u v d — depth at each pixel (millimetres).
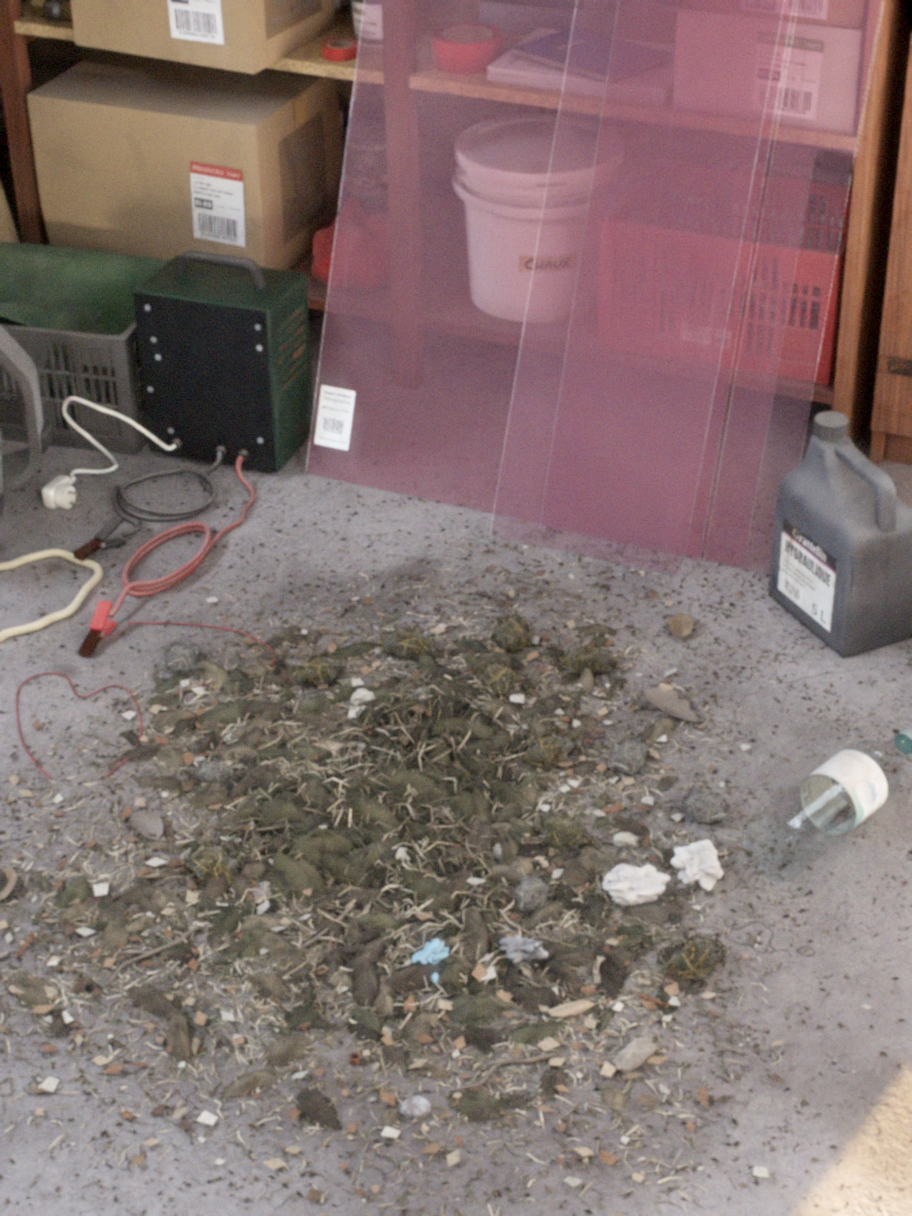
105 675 2968
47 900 2563
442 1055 2339
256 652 3006
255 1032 2370
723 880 2579
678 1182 2182
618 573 3177
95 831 2676
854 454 2918
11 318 3431
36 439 3246
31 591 3155
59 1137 2242
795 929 2505
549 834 2629
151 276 3378
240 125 3557
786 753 2795
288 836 2629
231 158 3596
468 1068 2322
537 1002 2398
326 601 3122
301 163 3732
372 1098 2282
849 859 2611
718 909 2537
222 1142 2236
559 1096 2285
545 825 2640
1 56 3698
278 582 3167
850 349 3305
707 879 2554
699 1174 2191
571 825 2641
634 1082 2299
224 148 3591
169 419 3438
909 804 2702
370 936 2489
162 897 2552
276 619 3083
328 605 3112
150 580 3126
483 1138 2236
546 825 2639
